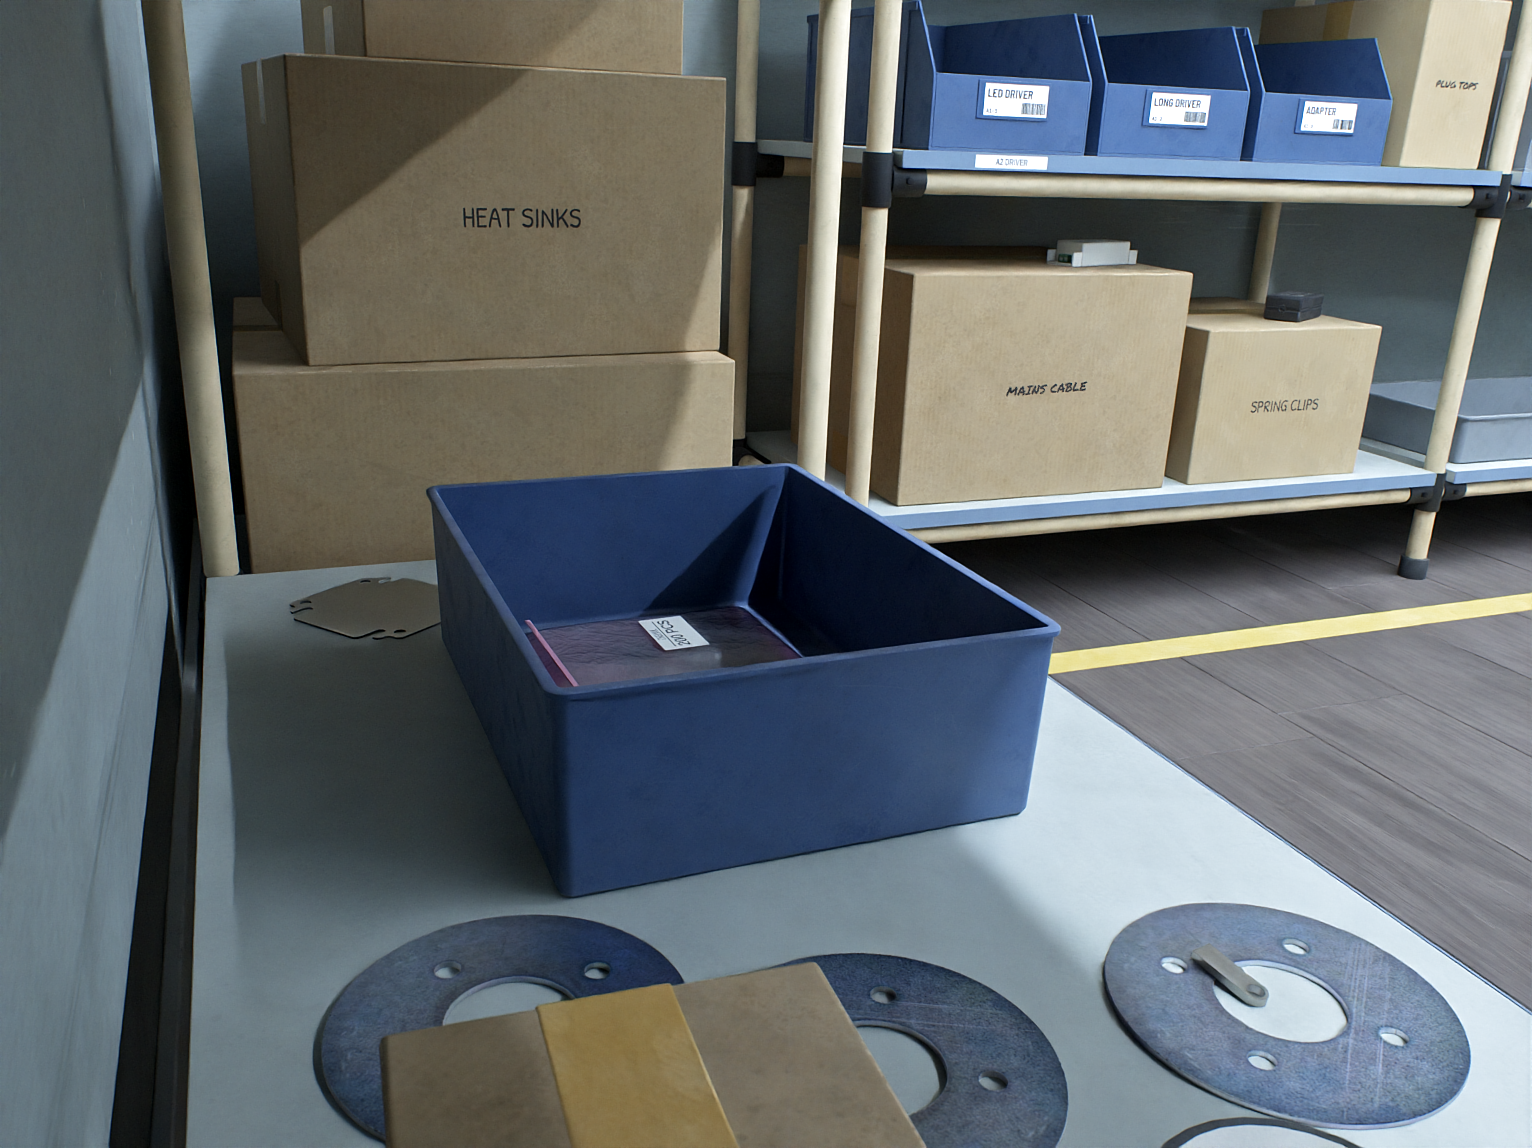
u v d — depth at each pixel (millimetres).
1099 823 760
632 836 664
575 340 1248
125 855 672
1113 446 1609
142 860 744
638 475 1003
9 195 509
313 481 1163
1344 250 2183
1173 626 1640
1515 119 1653
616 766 646
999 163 1397
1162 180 1491
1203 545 1974
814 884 687
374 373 1152
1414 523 1843
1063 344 1535
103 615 674
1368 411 1982
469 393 1188
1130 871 712
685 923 649
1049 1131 519
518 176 1177
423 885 672
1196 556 1921
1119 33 1900
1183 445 1676
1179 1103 542
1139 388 1595
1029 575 1807
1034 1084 544
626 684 630
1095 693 1432
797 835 705
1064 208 1960
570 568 1005
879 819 724
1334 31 1703
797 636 1009
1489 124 1745
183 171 994
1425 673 1525
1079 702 922
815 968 423
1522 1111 545
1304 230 2139
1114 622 1645
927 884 692
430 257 1166
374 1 1110
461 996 585
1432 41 1579
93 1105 506
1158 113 1468
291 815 733
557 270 1219
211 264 1557
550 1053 379
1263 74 1775
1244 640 1601
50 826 471
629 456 1264
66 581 561
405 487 1195
